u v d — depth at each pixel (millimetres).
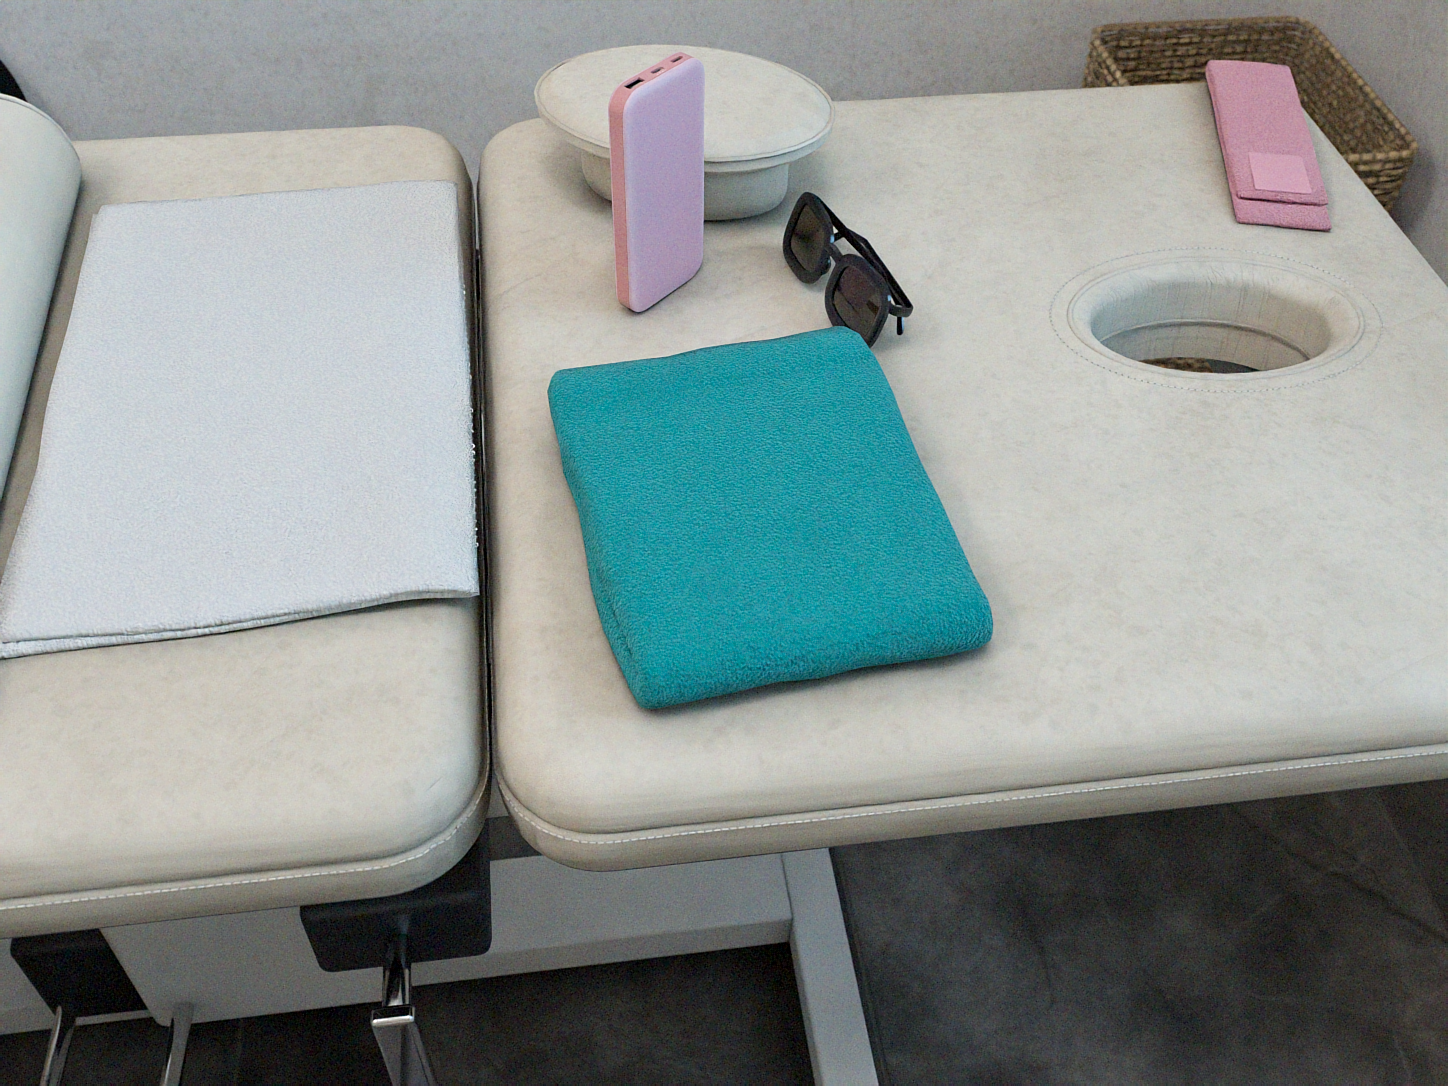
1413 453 862
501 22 1730
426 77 1768
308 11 1687
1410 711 740
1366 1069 1345
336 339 898
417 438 834
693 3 1746
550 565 786
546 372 902
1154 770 734
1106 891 1469
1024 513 817
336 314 916
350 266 952
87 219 1000
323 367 879
